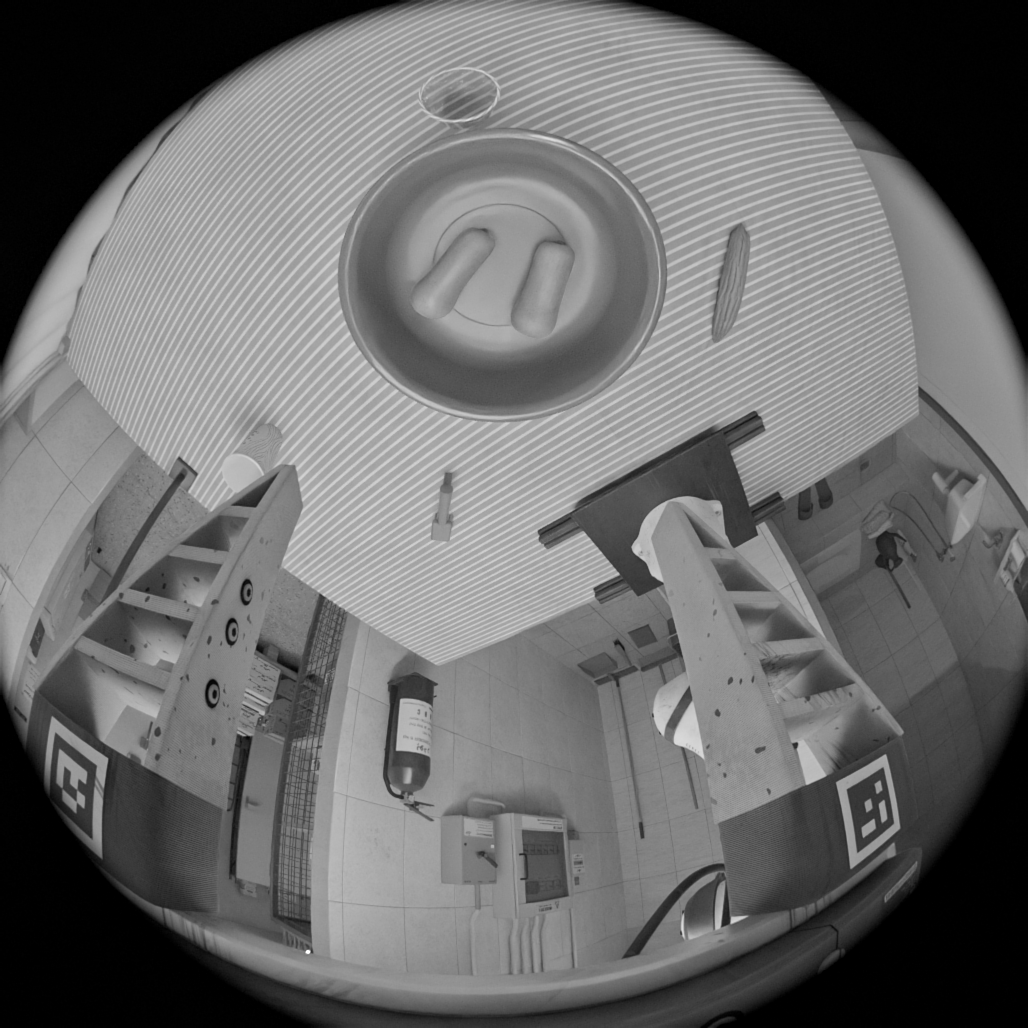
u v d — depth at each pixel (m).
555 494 0.739
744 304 0.501
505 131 0.269
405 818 1.223
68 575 1.473
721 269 0.466
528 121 0.328
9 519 0.401
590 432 0.657
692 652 0.080
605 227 0.422
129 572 2.113
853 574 2.198
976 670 1.069
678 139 0.331
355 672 1.426
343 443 0.645
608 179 0.312
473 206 0.413
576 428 0.651
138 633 0.053
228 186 0.319
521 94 0.296
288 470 0.084
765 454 0.690
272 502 0.075
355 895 0.858
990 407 0.552
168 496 0.589
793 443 0.672
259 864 2.921
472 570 0.862
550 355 0.548
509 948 1.092
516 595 0.924
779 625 0.076
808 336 0.523
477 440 0.658
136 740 1.743
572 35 0.208
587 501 0.753
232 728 0.055
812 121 0.233
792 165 0.318
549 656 2.765
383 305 0.454
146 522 0.528
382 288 0.447
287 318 0.490
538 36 0.213
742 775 0.055
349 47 0.188
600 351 0.488
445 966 0.841
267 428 0.592
